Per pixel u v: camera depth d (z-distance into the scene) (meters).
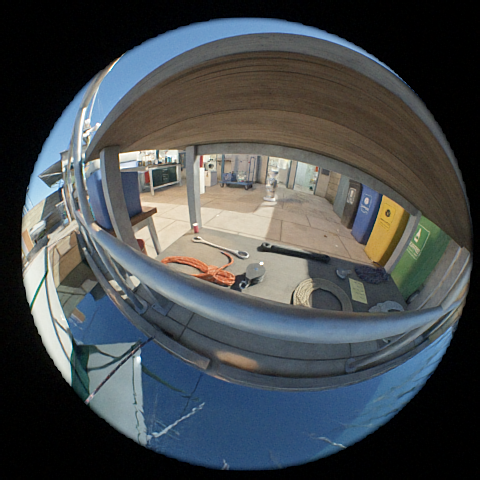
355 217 1.771
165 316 0.552
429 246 0.262
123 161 0.363
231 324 0.110
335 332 0.090
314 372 0.351
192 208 0.735
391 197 0.362
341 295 0.429
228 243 0.704
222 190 3.239
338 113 0.088
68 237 0.865
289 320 0.102
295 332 0.097
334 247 1.315
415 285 0.427
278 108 0.133
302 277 0.531
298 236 1.440
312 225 1.782
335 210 2.693
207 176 3.508
